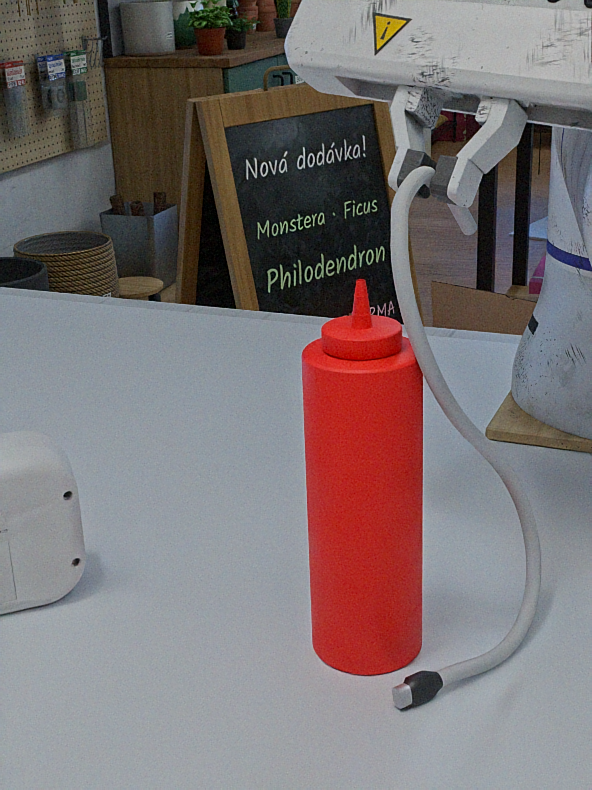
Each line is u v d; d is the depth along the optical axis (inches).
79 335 41.17
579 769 18.84
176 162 151.48
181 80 146.99
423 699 20.42
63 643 22.82
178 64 146.17
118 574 25.25
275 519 27.38
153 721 20.41
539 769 18.87
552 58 18.82
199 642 22.66
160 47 150.10
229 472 29.93
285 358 38.03
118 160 154.56
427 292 164.10
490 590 24.04
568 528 26.42
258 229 93.52
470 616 23.15
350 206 99.83
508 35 19.37
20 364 38.49
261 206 93.62
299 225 96.26
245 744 19.72
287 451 31.03
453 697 20.72
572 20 18.79
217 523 27.30
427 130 239.39
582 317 30.01
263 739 19.83
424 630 22.75
